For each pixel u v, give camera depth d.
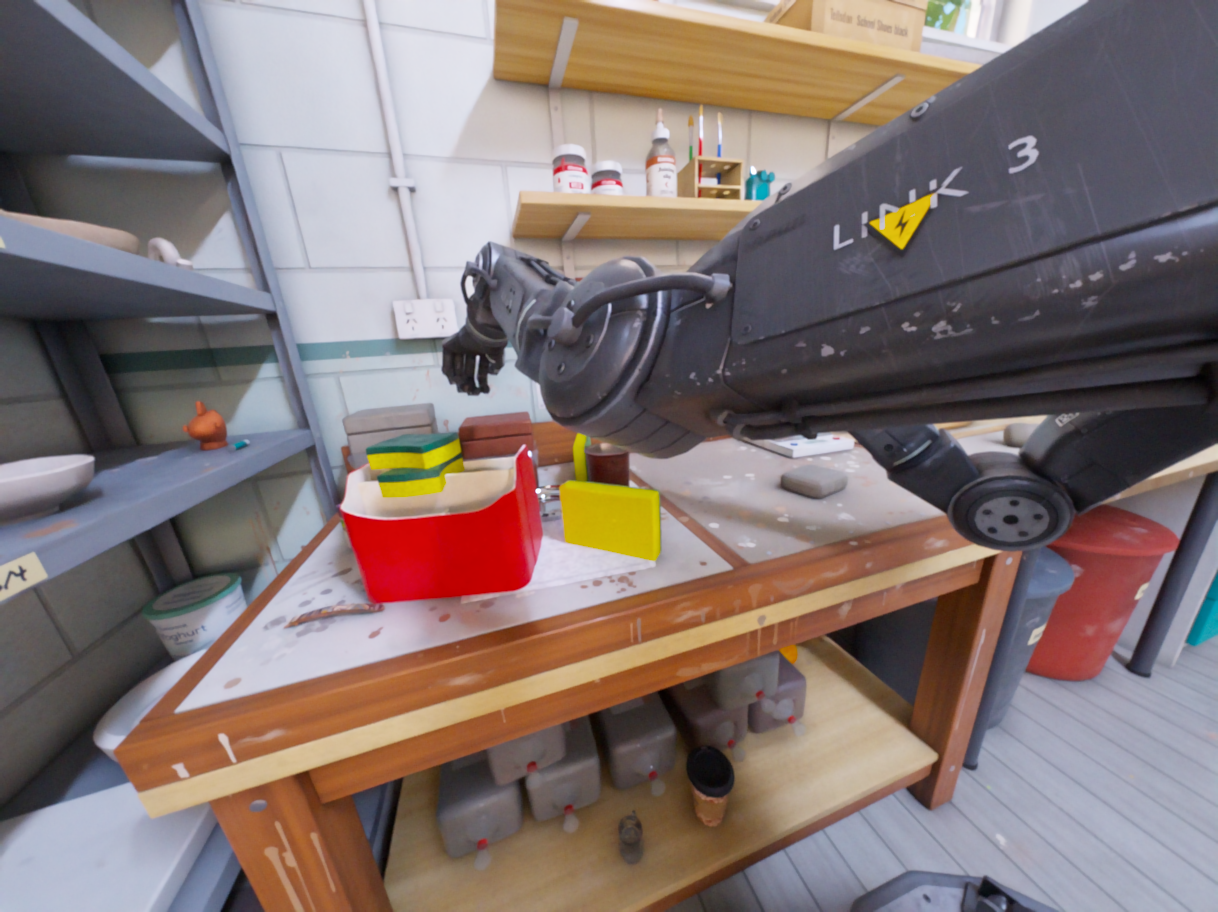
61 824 0.428
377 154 0.710
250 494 0.788
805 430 0.140
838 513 0.587
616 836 0.675
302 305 0.734
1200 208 0.061
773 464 0.831
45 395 0.596
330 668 0.354
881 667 1.044
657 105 0.829
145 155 0.591
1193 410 0.304
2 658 0.503
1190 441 0.310
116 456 0.602
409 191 0.738
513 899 0.606
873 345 0.097
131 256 0.402
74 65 0.415
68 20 0.372
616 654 0.414
